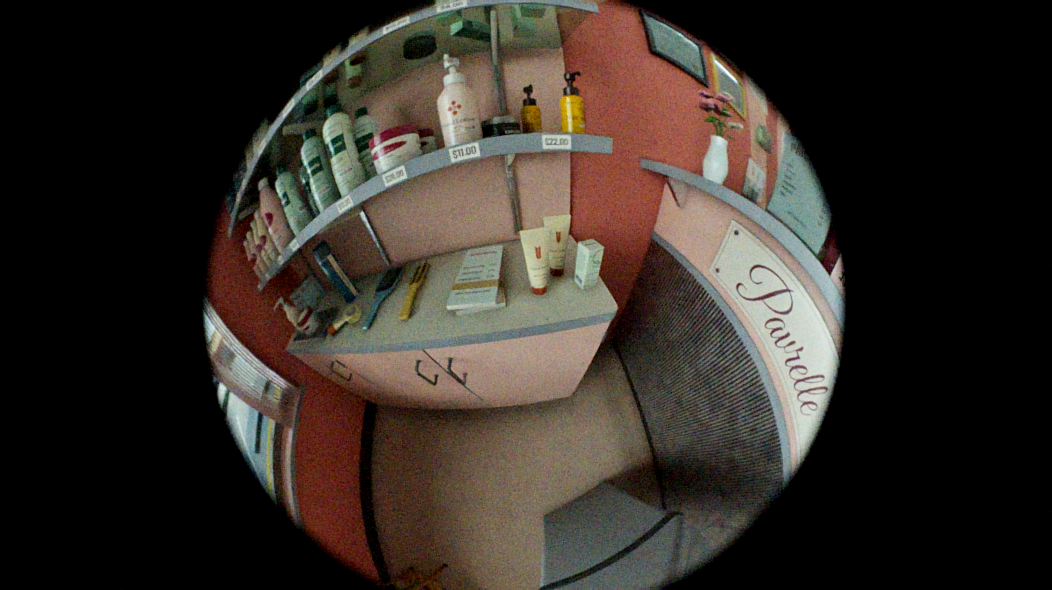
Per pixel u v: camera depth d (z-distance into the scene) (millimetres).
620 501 305
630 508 238
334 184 170
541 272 319
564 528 291
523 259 449
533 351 394
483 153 182
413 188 357
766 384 126
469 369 431
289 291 385
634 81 166
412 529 319
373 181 168
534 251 292
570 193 446
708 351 350
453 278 425
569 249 466
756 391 153
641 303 709
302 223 175
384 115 184
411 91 161
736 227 204
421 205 397
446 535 342
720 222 253
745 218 172
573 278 383
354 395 725
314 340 312
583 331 360
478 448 746
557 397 800
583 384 954
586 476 595
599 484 532
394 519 336
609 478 562
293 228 159
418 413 876
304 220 177
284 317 345
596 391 913
